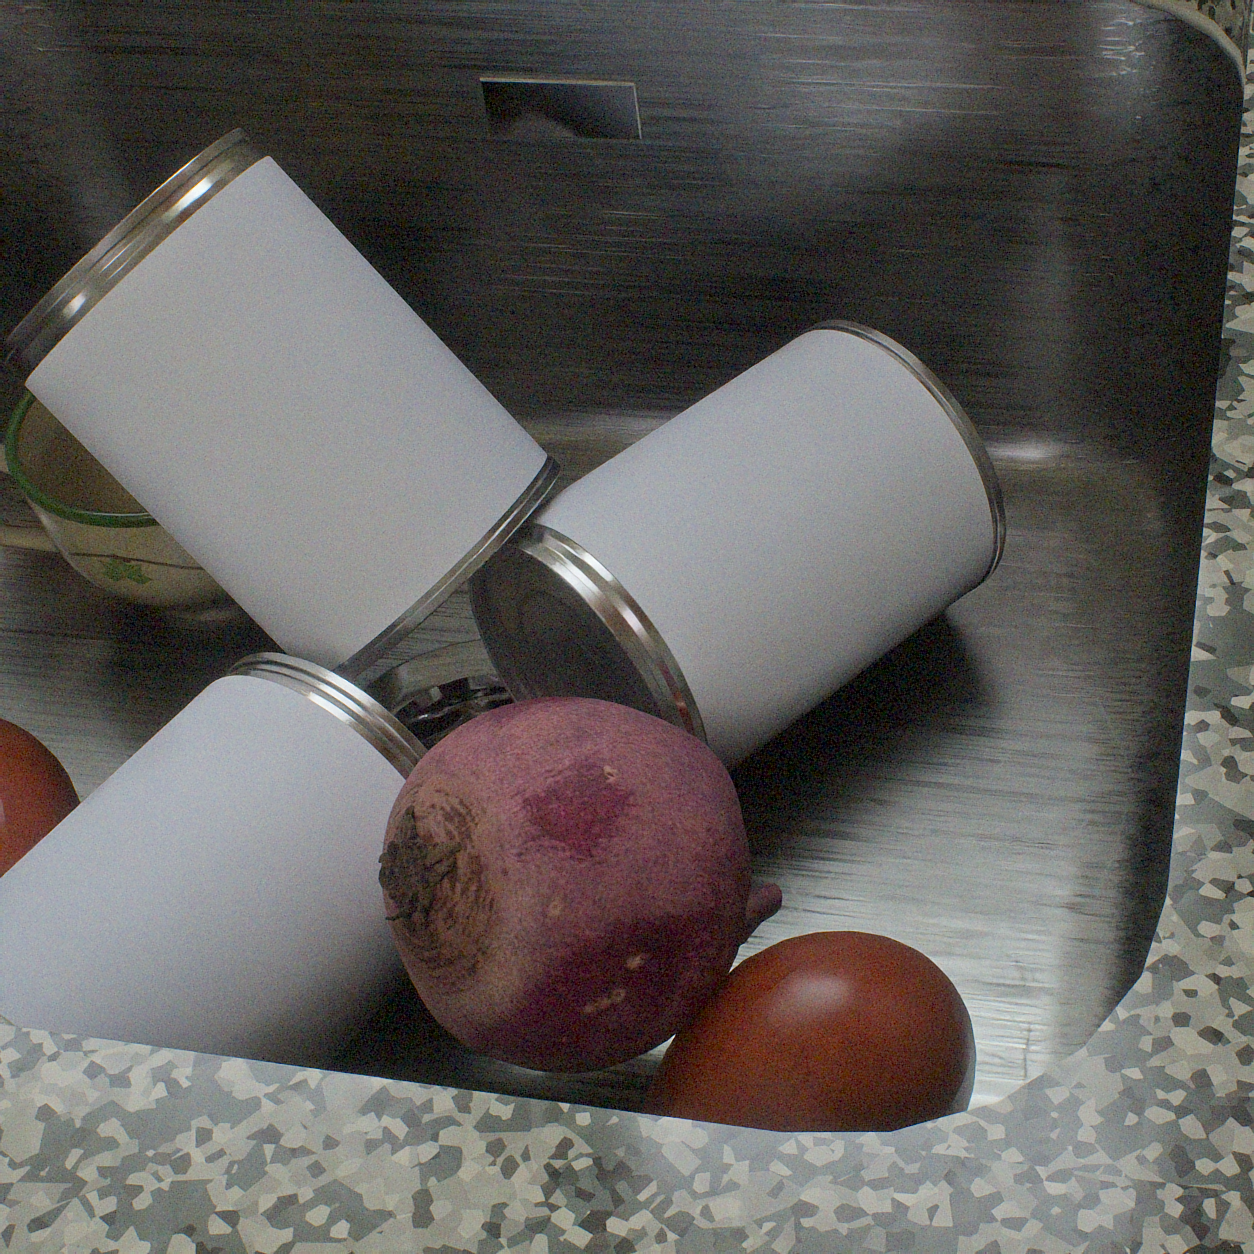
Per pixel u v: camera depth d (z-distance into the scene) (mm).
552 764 458
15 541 642
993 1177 291
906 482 562
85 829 489
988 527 580
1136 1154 292
